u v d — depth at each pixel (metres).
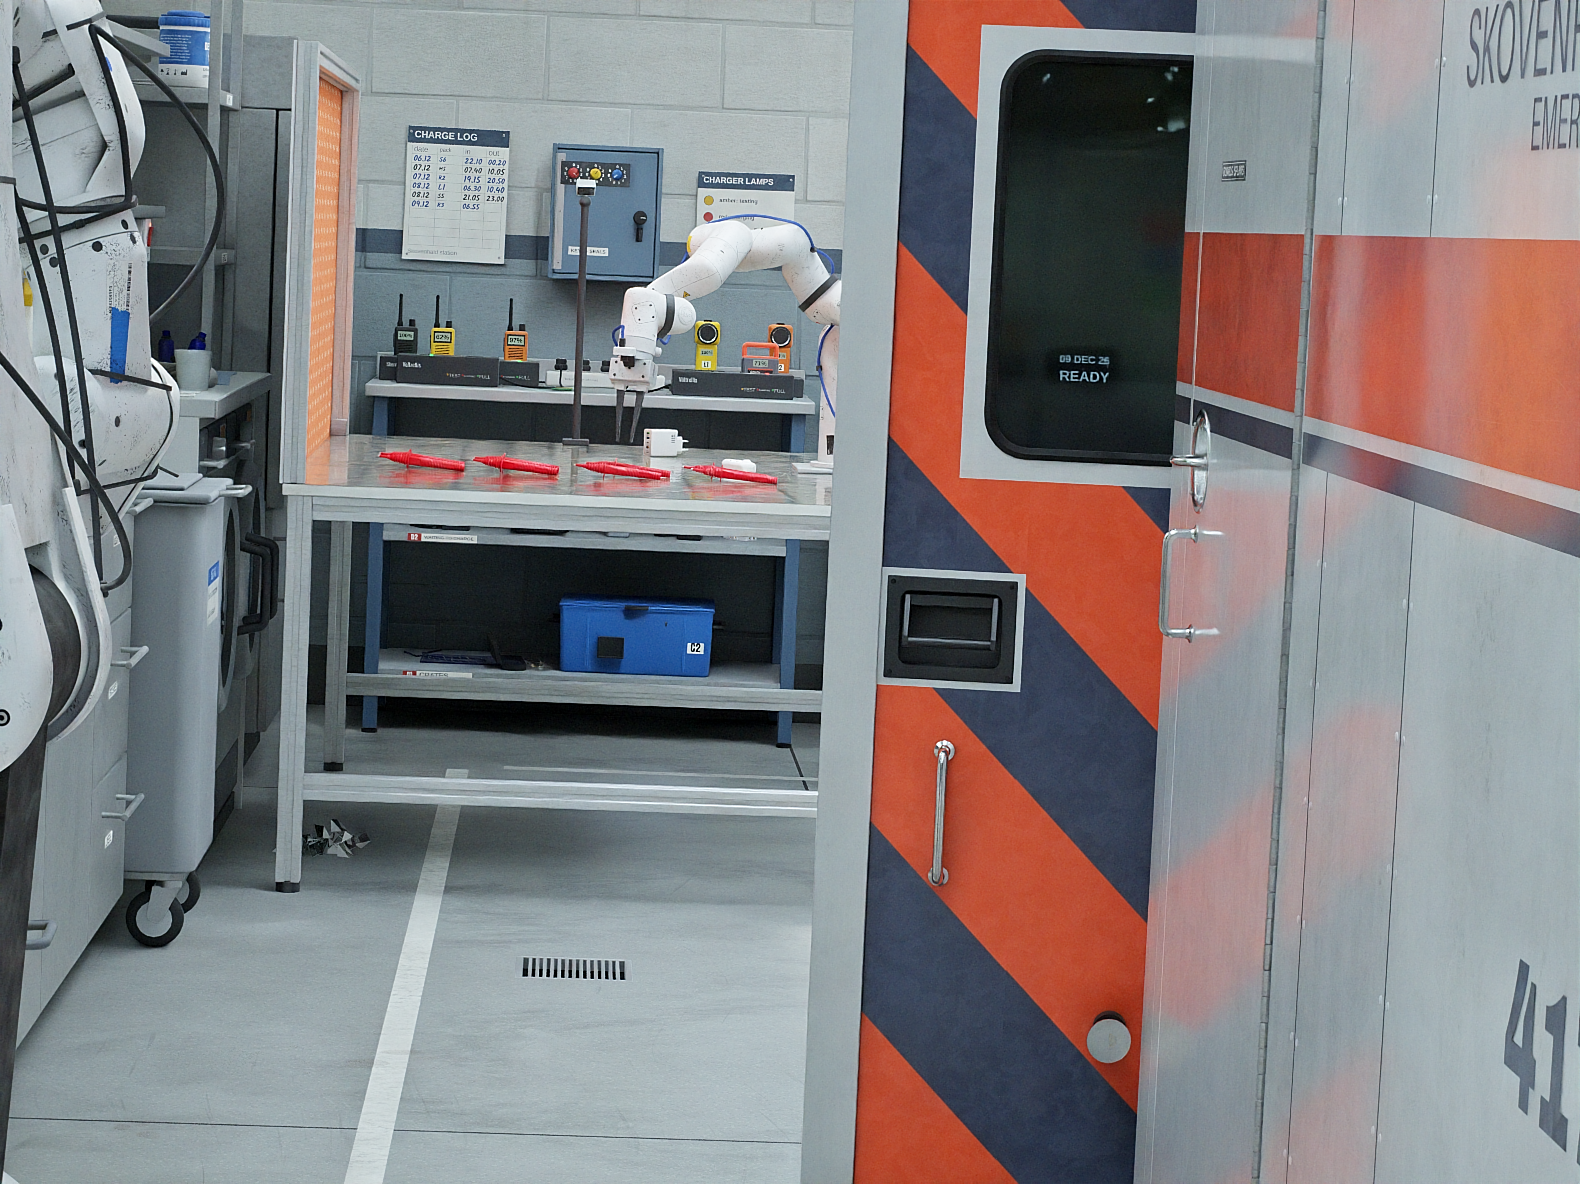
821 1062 4.734
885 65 4.622
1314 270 3.703
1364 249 3.470
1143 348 10.237
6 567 2.525
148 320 2.863
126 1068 5.867
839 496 4.672
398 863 7.818
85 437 2.755
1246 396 4.051
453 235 10.138
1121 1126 4.716
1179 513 4.470
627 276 10.077
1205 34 4.420
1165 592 4.339
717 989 6.678
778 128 10.172
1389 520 3.320
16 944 2.674
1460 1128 2.974
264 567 7.666
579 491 7.482
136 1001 6.359
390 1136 5.510
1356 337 3.490
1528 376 2.853
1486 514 2.967
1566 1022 2.676
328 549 10.214
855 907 4.713
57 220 2.752
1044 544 4.663
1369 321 3.435
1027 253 10.190
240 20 8.781
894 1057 4.733
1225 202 4.236
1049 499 4.658
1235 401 4.120
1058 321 10.219
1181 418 4.480
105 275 2.806
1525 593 2.838
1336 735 3.511
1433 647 3.132
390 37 10.097
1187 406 4.439
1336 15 3.647
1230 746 4.066
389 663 9.853
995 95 4.623
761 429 10.242
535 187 10.154
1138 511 4.650
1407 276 3.285
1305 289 3.723
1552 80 2.819
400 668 9.756
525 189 10.155
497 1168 5.355
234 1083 5.799
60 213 2.773
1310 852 3.611
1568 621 2.713
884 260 4.643
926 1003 4.724
